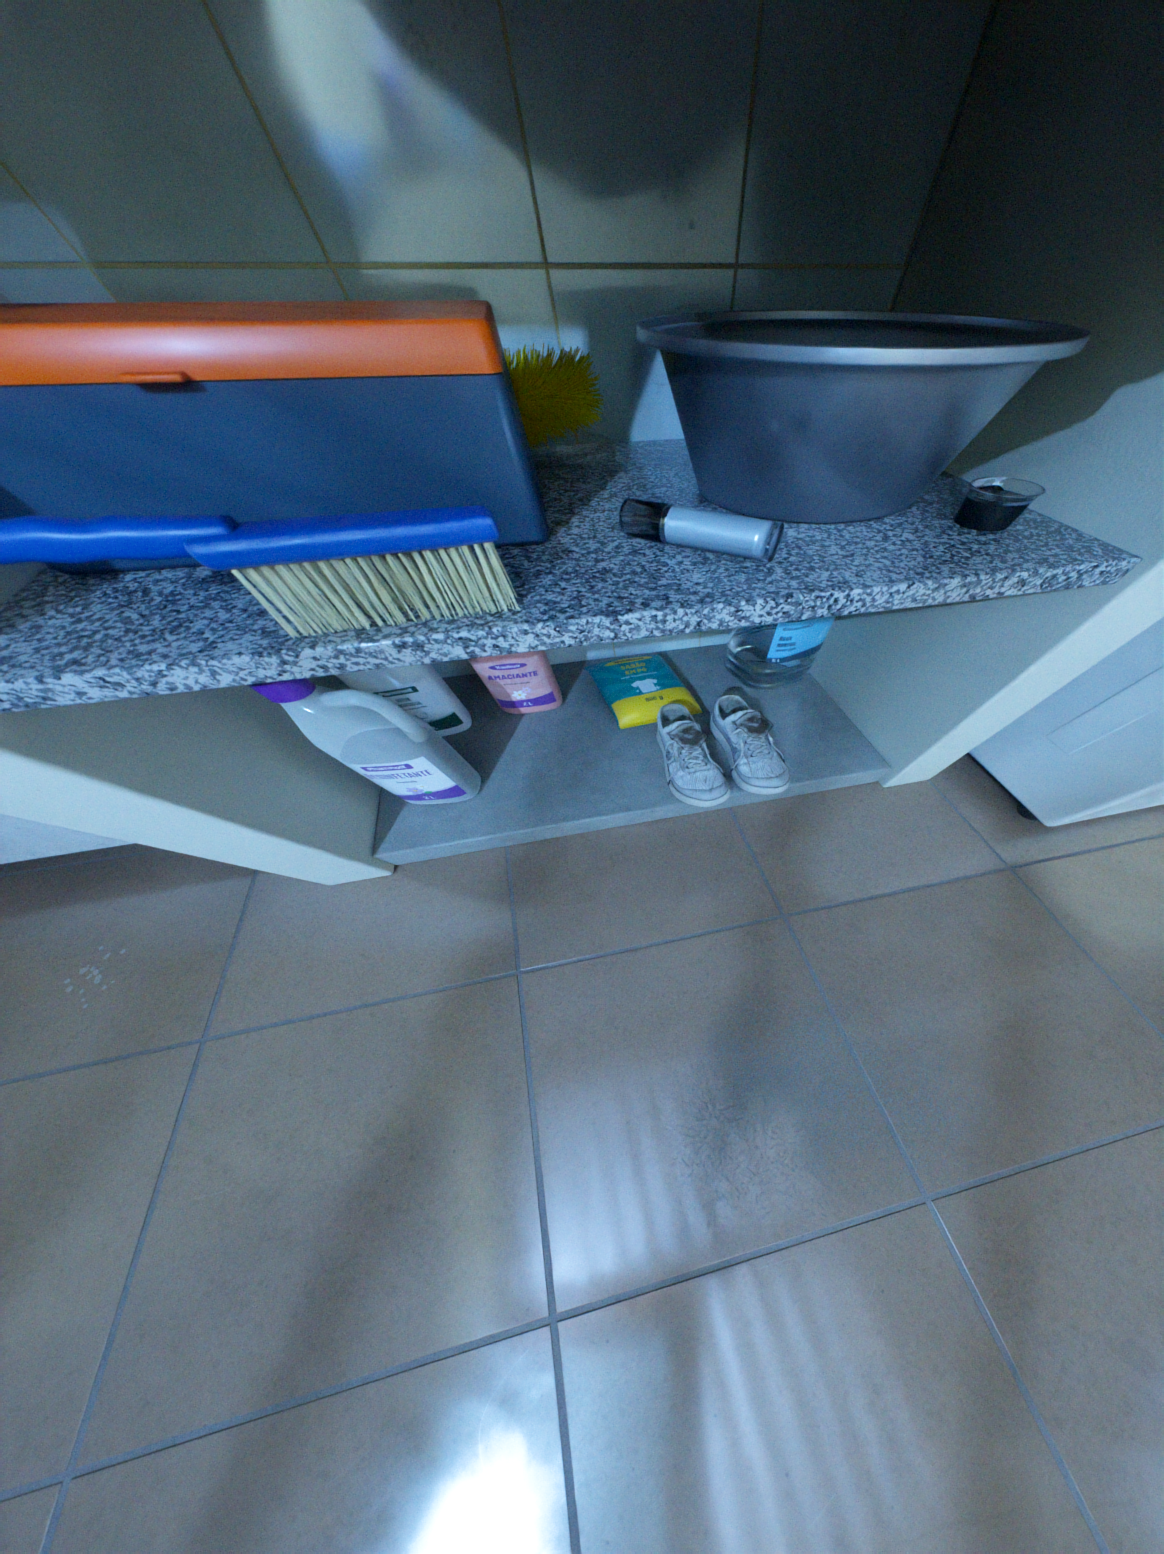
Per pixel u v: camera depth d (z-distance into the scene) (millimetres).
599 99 311
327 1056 476
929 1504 306
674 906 587
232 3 259
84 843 514
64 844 507
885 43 313
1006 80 313
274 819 434
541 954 546
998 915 580
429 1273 375
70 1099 451
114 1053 477
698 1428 326
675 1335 354
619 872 619
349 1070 468
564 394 405
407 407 240
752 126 334
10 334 194
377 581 238
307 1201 403
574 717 744
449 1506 305
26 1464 315
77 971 532
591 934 562
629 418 494
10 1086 458
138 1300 365
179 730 364
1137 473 309
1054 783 595
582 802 629
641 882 609
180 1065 470
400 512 223
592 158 332
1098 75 272
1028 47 298
